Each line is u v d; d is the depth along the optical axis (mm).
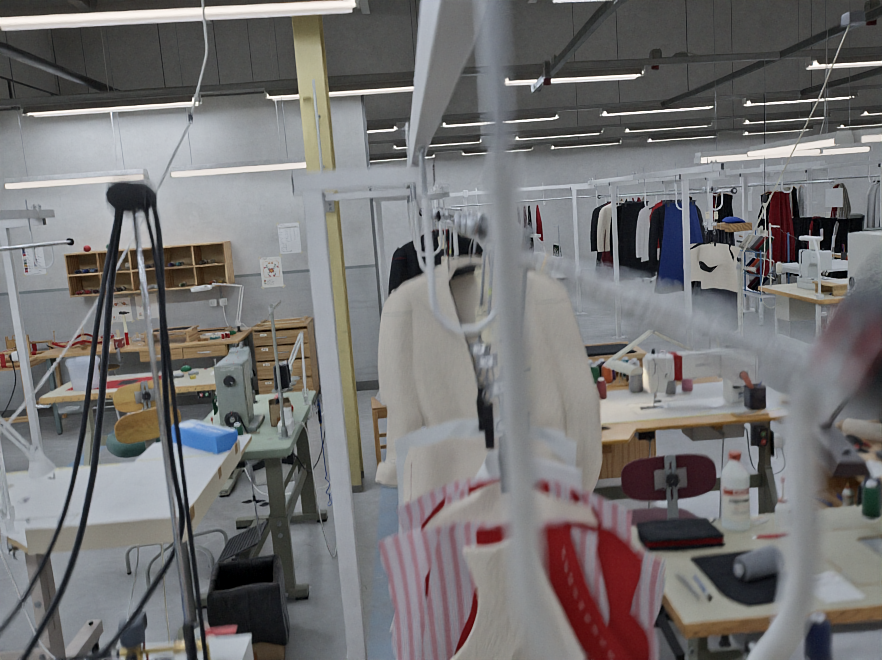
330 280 2082
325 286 2080
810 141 6428
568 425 2279
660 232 8887
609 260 11558
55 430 7560
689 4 18708
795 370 345
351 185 2045
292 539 4621
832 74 19107
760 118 14525
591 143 17880
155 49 18281
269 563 3595
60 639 3120
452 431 2161
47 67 6168
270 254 8017
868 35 19014
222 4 4177
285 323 7730
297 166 7469
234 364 3982
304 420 4250
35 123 7724
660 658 3188
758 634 2035
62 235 7891
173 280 7989
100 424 1246
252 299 8074
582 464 2277
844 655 1919
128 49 18252
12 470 6380
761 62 7919
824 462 2228
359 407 7578
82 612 3928
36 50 17466
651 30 18753
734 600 2057
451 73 675
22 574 4417
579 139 17911
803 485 366
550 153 19059
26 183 7367
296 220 7980
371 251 8061
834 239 10842
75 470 1213
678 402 3981
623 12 18662
